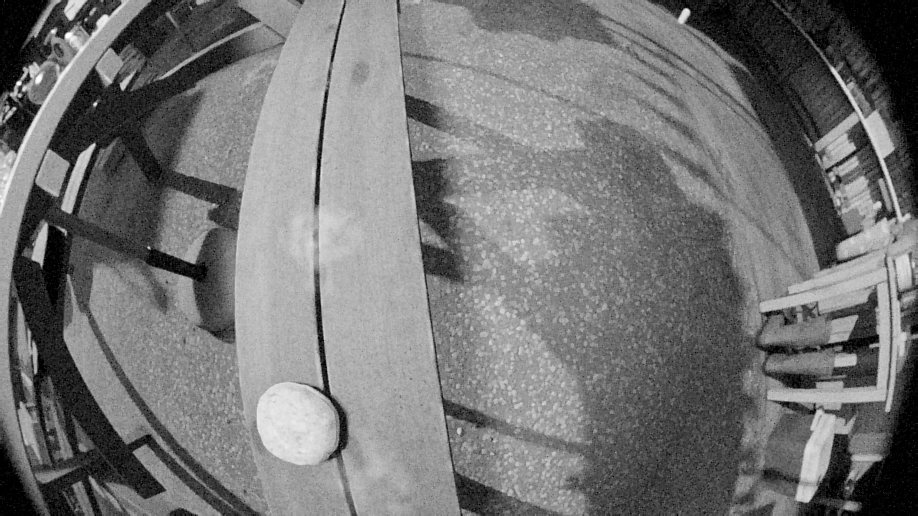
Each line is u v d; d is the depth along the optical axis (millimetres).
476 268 749
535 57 962
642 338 701
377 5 430
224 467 591
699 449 600
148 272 742
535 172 819
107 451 188
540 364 690
